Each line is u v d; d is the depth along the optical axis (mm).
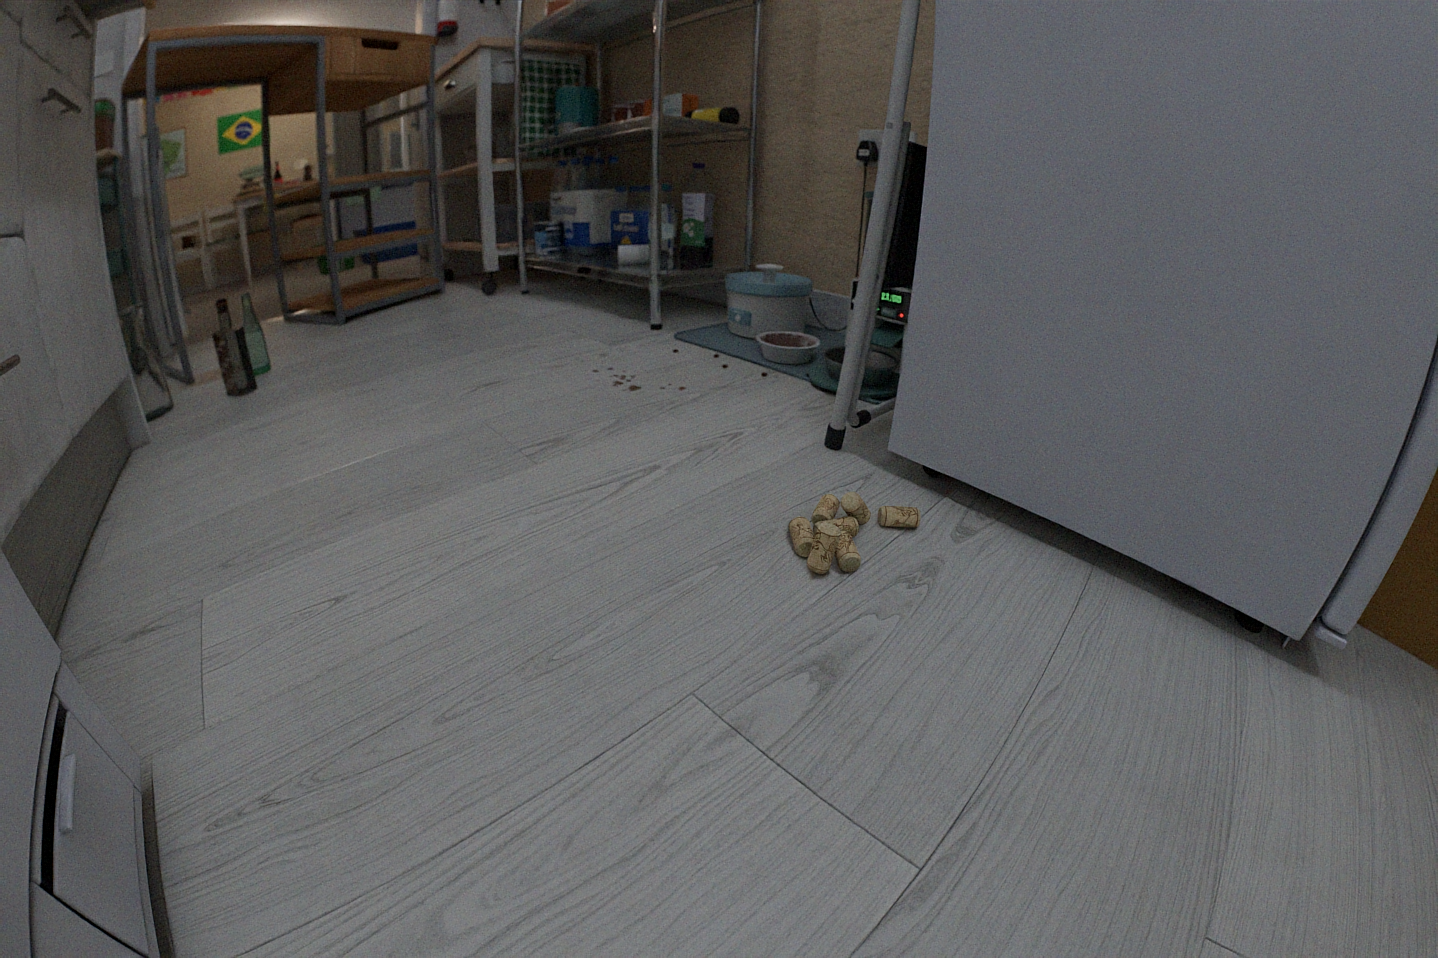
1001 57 386
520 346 1134
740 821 287
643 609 447
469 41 1709
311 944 174
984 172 452
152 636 330
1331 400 278
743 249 1427
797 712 361
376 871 226
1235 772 271
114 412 602
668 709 360
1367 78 150
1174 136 309
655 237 1149
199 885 173
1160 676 368
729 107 1166
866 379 902
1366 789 210
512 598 448
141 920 116
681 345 1144
